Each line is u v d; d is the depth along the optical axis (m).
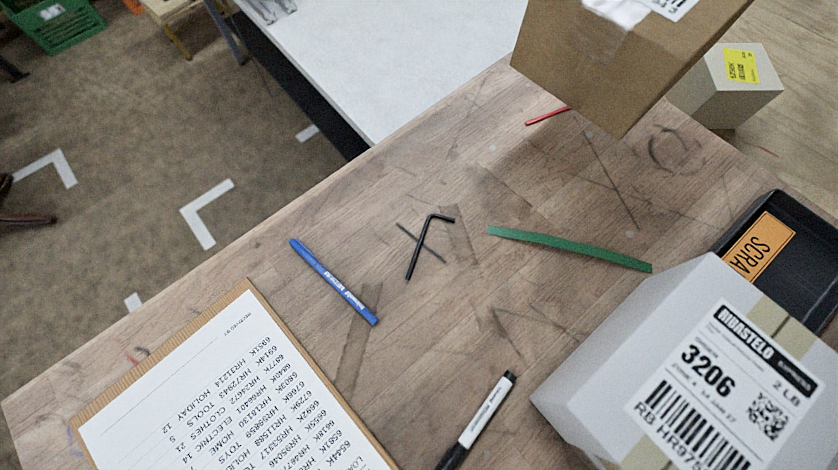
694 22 0.293
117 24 1.992
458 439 0.355
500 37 0.914
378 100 0.845
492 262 0.431
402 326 0.405
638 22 0.295
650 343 0.296
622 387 0.284
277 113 1.727
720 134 0.671
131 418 0.372
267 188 1.570
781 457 0.263
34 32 1.914
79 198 1.573
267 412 0.371
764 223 0.435
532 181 0.472
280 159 1.626
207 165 1.623
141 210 1.543
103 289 1.413
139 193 1.576
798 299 0.403
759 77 0.593
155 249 1.473
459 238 0.444
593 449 0.293
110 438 0.366
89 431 0.369
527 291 0.417
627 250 0.433
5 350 1.333
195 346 0.398
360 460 0.353
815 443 0.266
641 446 0.268
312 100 1.459
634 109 0.335
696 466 0.262
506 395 0.375
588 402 0.280
